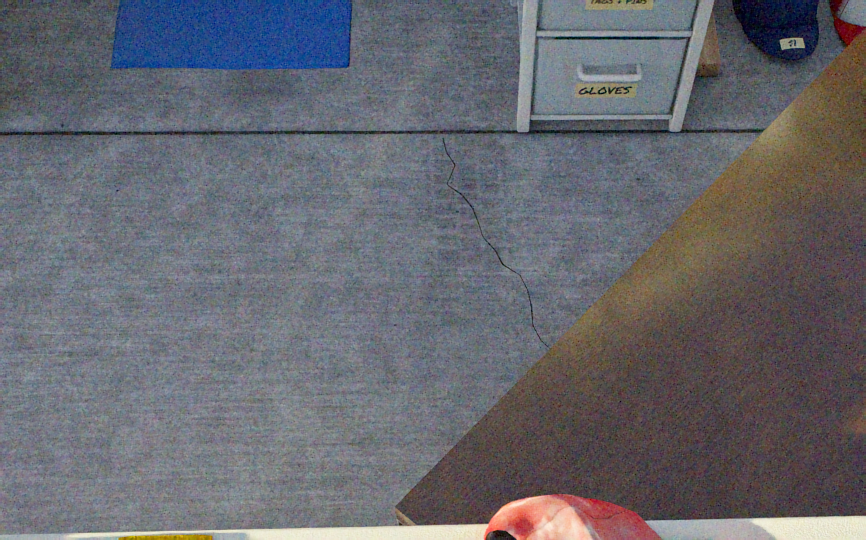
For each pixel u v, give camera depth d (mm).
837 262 1420
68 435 1769
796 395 1338
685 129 2090
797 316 1384
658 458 1297
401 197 1985
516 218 1976
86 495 1729
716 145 2061
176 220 1945
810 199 1459
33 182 1966
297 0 2164
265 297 1888
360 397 1818
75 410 1788
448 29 2152
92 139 2010
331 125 2051
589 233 1969
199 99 2057
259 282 1900
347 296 1896
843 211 1453
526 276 1927
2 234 1919
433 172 2010
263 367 1833
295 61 2099
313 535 923
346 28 2140
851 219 1448
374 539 924
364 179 1998
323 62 2099
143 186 1972
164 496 1733
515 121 2068
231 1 2156
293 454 1771
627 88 1963
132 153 2001
